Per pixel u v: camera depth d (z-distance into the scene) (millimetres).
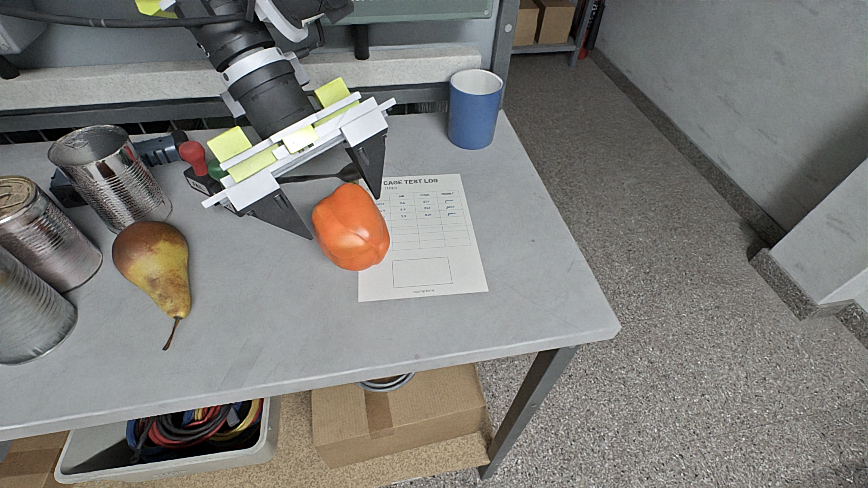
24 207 377
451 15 506
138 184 465
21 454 850
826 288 1370
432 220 530
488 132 616
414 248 498
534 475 1106
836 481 1119
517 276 476
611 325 437
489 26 613
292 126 350
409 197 557
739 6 1706
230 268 470
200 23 282
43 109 582
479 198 562
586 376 1296
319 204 398
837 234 1317
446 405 840
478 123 595
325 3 321
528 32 2513
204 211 529
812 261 1404
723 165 1878
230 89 341
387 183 575
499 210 548
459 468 943
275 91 342
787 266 1492
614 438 1176
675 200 1864
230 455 766
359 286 458
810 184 1517
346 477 922
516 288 465
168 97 569
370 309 440
